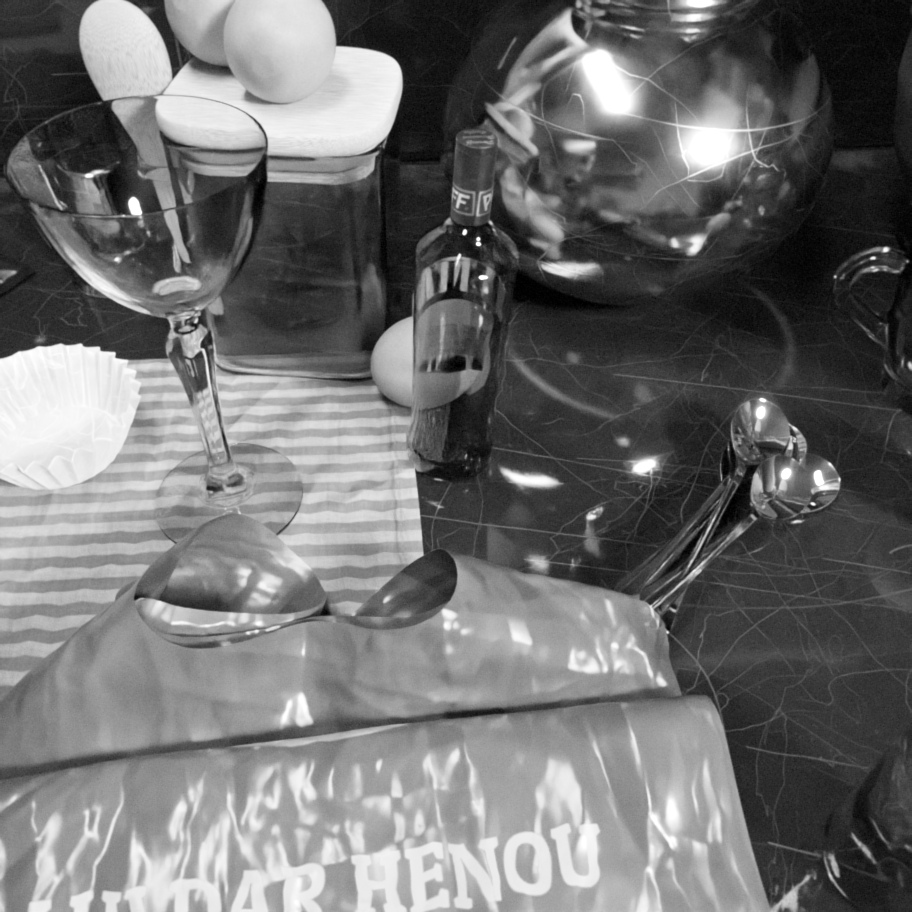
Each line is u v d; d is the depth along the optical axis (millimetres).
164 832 252
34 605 340
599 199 385
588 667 293
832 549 373
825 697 324
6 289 484
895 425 429
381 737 272
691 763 270
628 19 379
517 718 280
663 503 389
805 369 457
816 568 366
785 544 374
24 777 267
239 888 246
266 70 336
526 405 432
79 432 407
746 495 393
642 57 372
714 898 254
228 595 341
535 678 290
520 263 438
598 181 381
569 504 387
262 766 263
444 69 560
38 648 327
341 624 286
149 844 250
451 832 256
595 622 299
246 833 253
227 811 255
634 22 378
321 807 258
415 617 287
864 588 359
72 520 371
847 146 635
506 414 427
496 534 374
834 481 391
